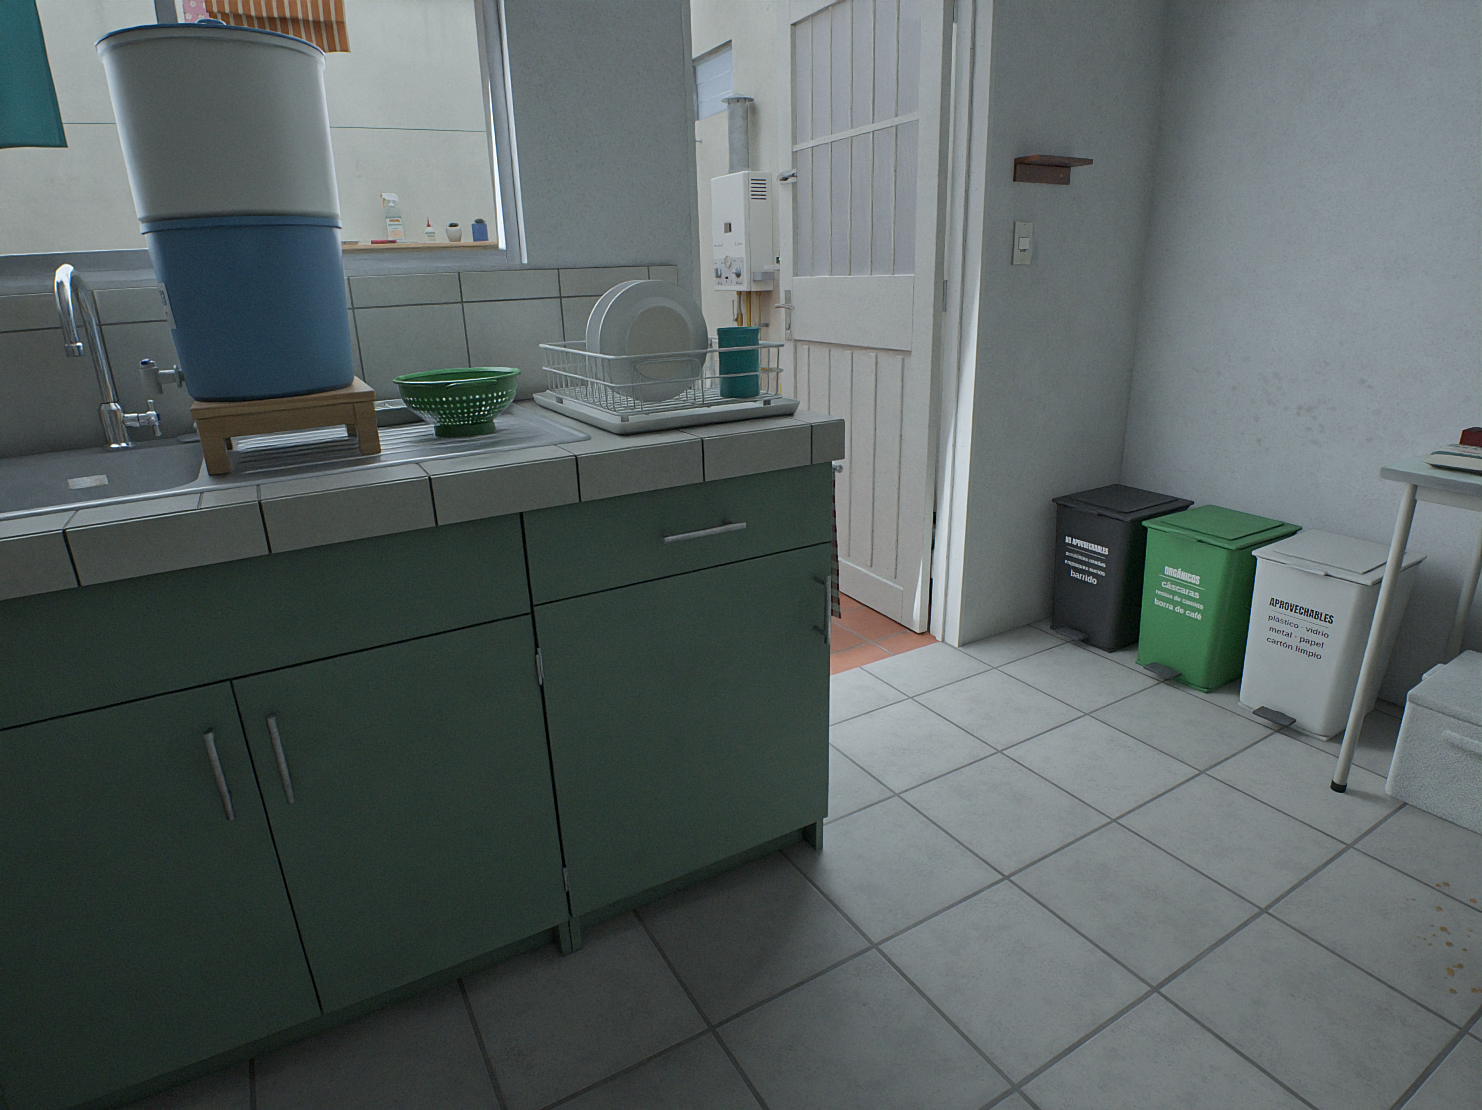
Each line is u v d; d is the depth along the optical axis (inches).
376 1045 50.11
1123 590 96.14
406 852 48.00
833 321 109.84
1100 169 92.70
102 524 35.23
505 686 48.36
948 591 101.56
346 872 46.46
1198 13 88.72
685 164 68.54
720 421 53.29
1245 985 52.13
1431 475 59.67
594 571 49.24
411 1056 49.35
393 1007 52.89
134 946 41.59
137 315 52.38
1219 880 61.51
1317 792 71.20
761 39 140.60
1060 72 85.97
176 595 38.47
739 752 58.78
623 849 55.95
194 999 43.91
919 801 72.64
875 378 104.68
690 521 51.63
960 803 72.14
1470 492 57.63
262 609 40.58
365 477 41.75
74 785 38.29
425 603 44.66
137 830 40.26
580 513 47.79
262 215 40.72
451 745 47.64
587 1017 51.98
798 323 117.41
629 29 63.28
